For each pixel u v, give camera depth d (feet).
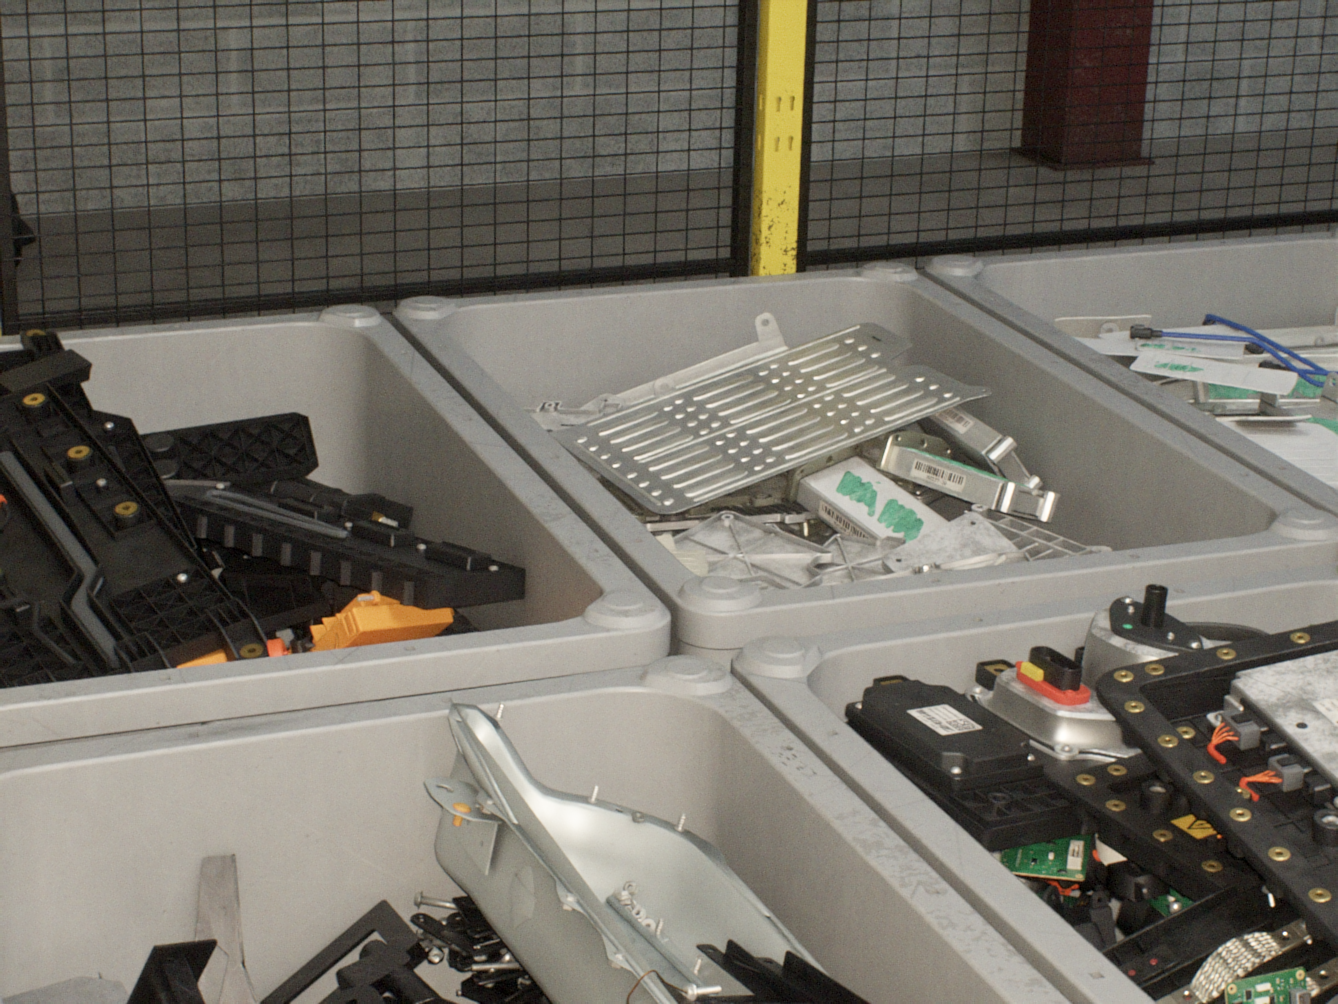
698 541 11.280
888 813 7.804
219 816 8.175
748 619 9.181
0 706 8.306
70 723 8.395
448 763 8.409
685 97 26.245
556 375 12.810
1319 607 9.587
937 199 25.729
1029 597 9.553
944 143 27.461
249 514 10.887
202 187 24.766
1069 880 8.434
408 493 11.654
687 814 8.629
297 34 24.629
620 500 11.877
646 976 7.101
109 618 9.699
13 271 12.234
